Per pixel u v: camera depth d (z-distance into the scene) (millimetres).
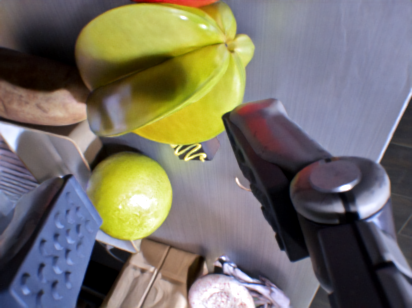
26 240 61
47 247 62
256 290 410
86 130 294
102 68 174
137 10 134
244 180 285
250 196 299
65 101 233
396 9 149
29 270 56
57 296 60
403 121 1281
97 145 313
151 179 277
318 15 164
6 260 57
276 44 183
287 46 182
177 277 426
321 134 217
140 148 309
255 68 200
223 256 403
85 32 155
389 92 179
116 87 168
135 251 427
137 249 416
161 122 187
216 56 144
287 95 205
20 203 75
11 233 64
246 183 287
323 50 176
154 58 155
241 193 301
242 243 371
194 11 137
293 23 171
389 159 1436
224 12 153
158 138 201
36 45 259
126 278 433
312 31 171
